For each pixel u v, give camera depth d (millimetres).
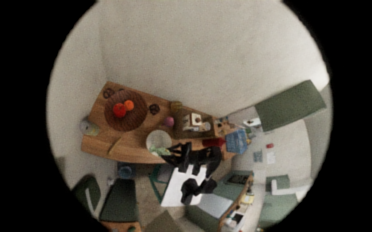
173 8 94
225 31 158
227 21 122
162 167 812
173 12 106
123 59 226
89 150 141
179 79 395
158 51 237
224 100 594
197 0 71
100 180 185
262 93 460
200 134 662
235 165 2247
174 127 509
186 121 441
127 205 197
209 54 258
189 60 289
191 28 162
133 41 170
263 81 344
